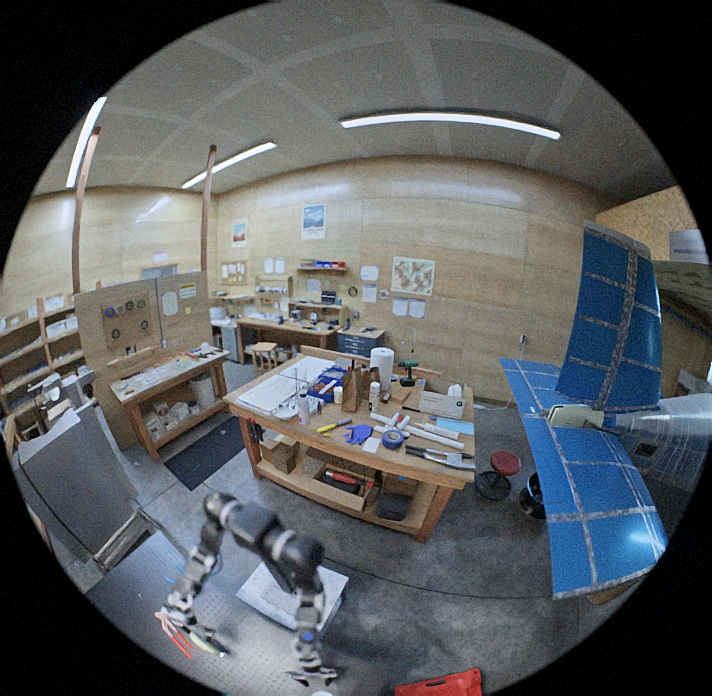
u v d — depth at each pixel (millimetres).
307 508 1778
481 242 2858
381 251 3455
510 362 2253
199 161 2423
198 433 2468
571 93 500
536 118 1089
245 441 1856
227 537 1362
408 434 1394
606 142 772
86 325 1353
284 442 2065
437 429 1419
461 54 641
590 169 1404
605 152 924
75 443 661
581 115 676
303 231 3811
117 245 2528
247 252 4406
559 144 1309
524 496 1715
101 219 2025
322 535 1540
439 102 1380
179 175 2686
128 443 1910
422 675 448
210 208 4197
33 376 1157
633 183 1011
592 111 531
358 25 486
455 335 3421
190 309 2645
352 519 1708
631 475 606
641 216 954
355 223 3449
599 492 617
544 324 2818
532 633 505
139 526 1004
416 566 1285
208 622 403
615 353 942
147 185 2572
